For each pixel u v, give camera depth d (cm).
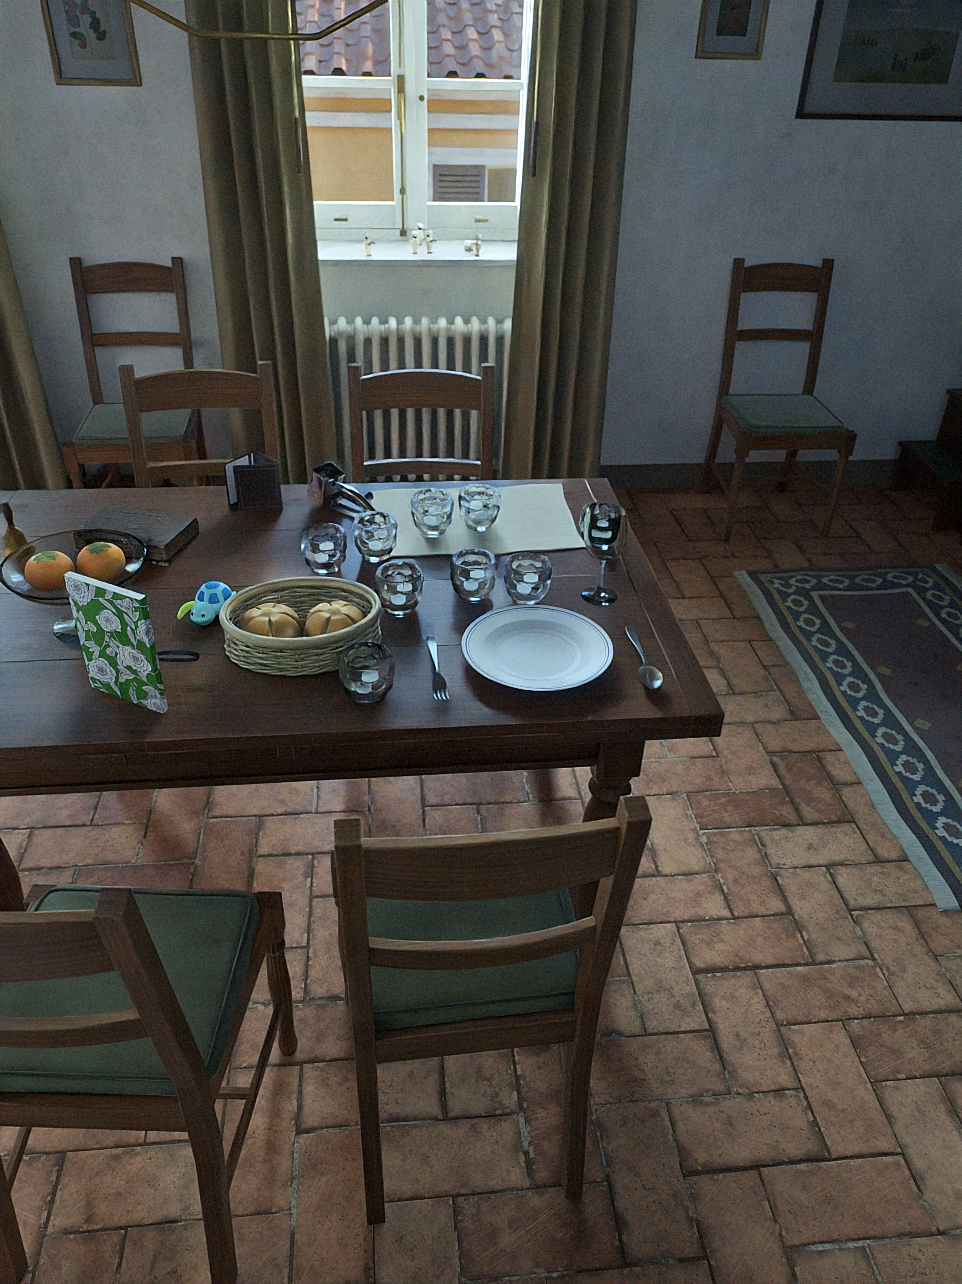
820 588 338.2
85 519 204.3
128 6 292.5
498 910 160.2
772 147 335.2
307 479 363.6
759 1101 181.4
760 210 346.6
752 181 340.8
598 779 169.2
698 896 222.3
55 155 314.2
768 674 296.0
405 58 331.3
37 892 164.0
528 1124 176.6
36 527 200.8
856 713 279.7
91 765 147.0
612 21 290.5
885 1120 178.9
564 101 298.9
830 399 390.6
